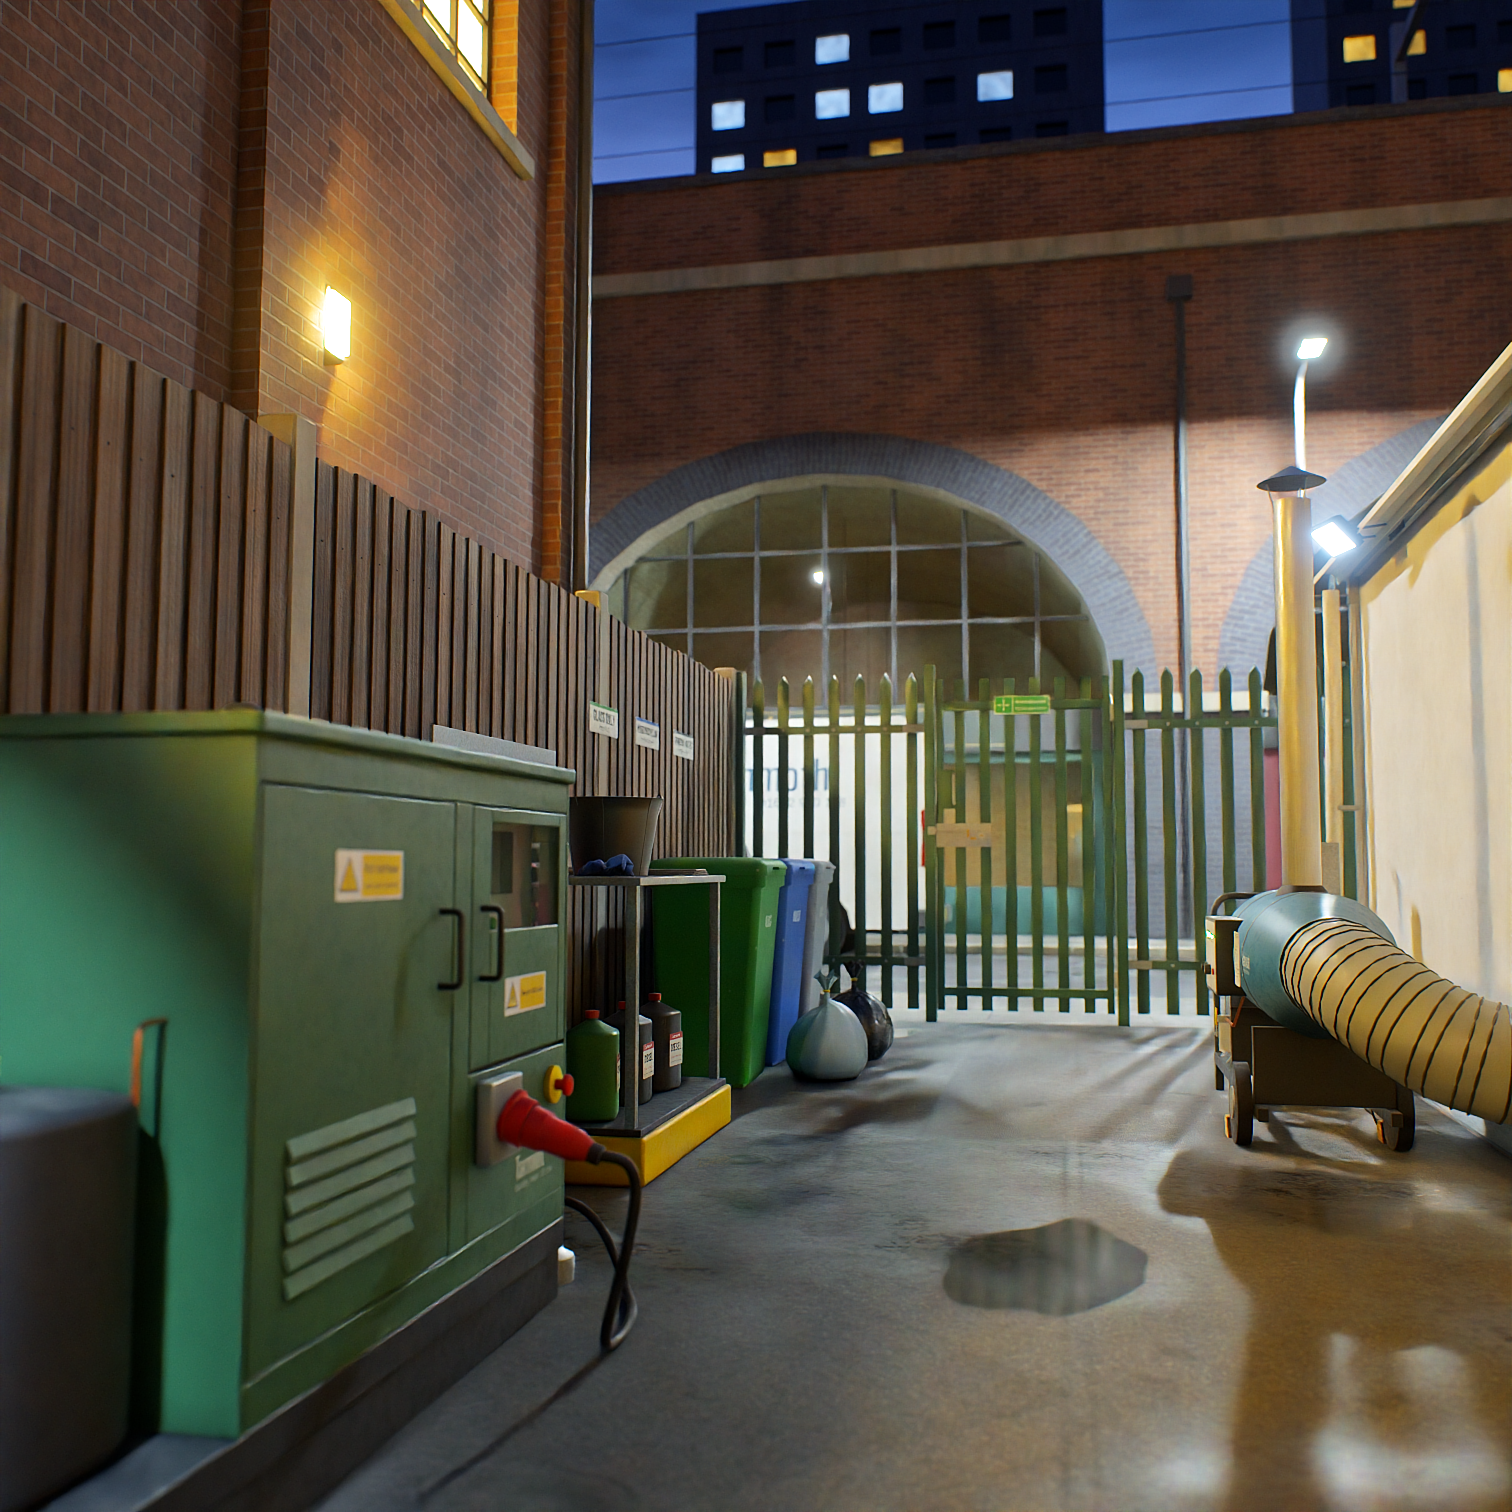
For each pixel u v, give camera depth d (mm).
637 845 4303
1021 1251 3186
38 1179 1545
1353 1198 3705
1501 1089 3500
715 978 4765
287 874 1865
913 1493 1959
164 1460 1677
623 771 6171
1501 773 4318
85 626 2803
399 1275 2158
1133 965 7714
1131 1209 3582
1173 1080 5739
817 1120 4824
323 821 1957
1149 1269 3049
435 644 4354
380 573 4001
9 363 2608
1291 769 4632
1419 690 5309
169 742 1828
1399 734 5622
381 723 4000
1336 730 6267
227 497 3274
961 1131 4629
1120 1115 4931
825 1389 2348
